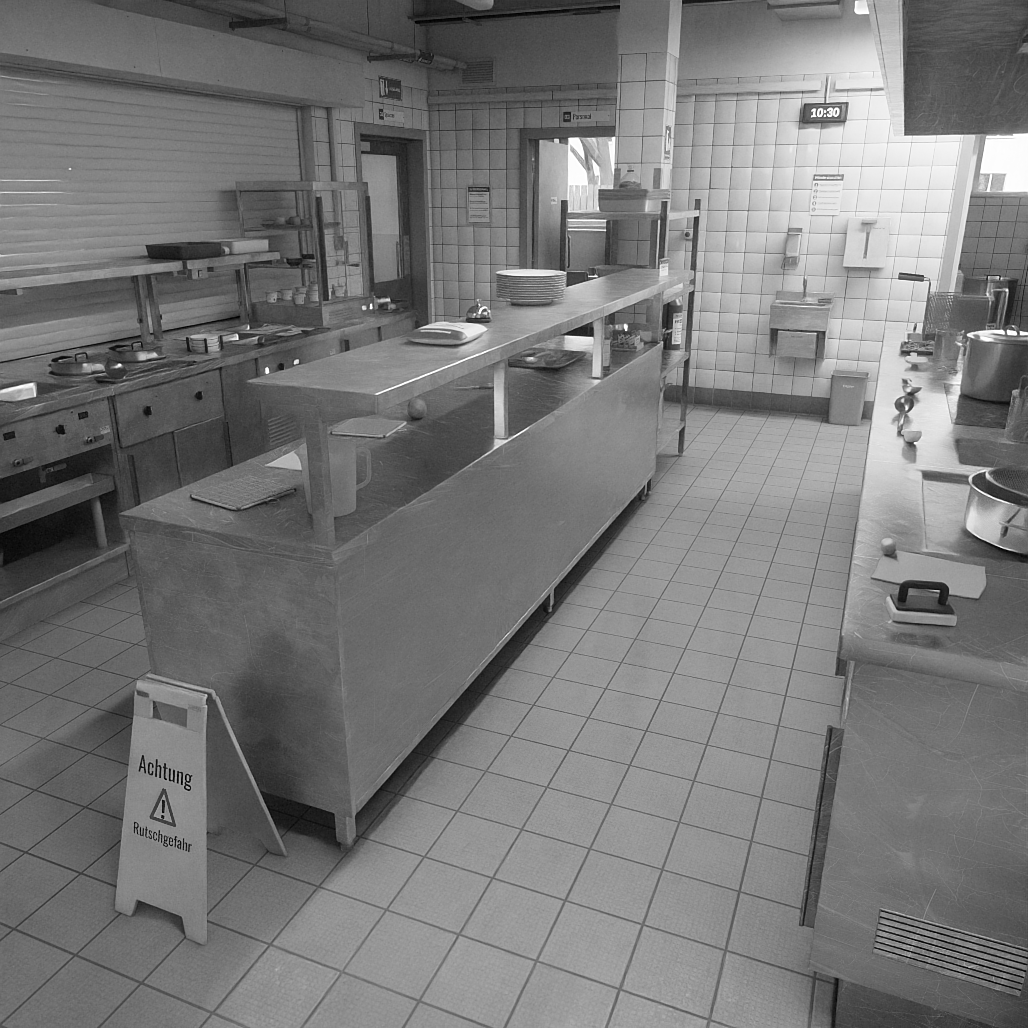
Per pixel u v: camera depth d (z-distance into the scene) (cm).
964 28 420.6
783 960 204.6
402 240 753.1
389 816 251.3
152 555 225.5
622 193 484.3
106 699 308.7
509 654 338.7
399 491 242.2
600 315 320.2
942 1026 177.4
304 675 218.2
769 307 680.6
